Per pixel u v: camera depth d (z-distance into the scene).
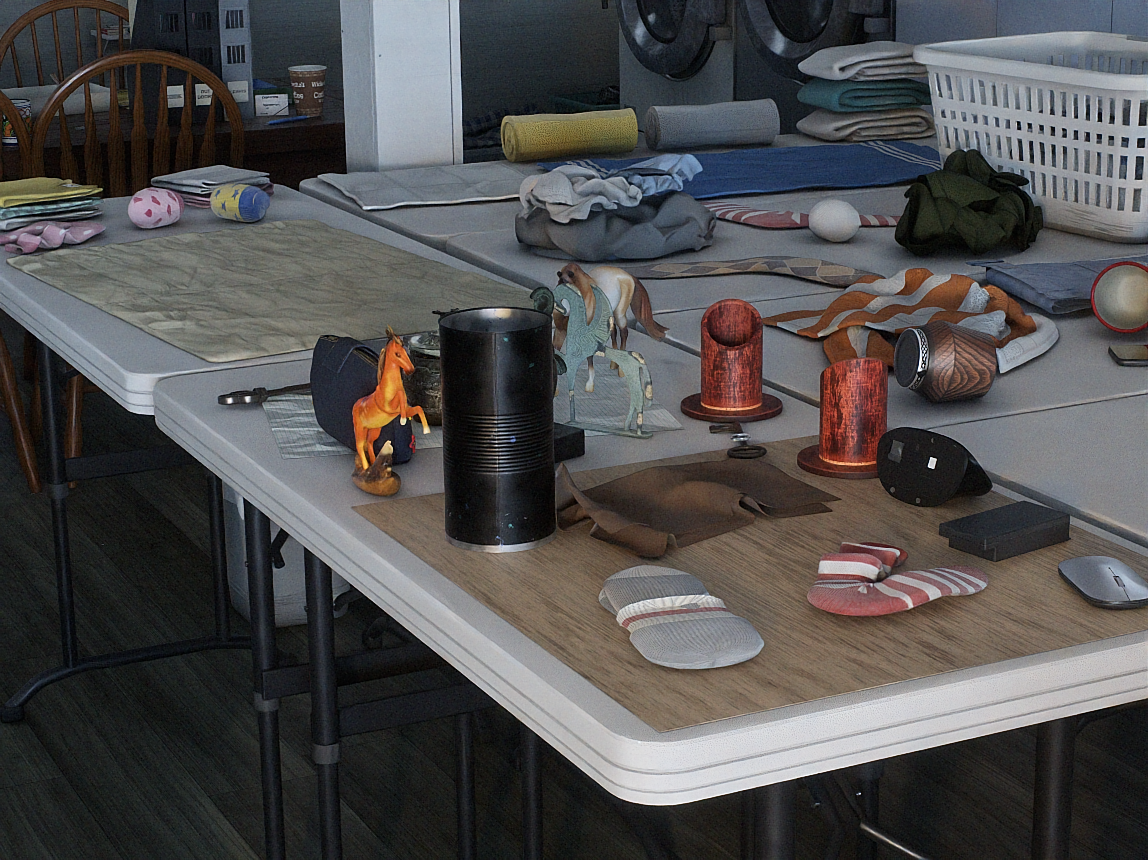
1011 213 3.293
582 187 3.366
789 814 1.829
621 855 3.428
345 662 3.010
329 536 2.194
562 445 2.357
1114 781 3.647
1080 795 3.600
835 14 6.436
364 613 4.439
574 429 2.377
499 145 8.977
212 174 3.891
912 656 1.828
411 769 3.738
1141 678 1.857
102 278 3.243
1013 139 3.522
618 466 2.342
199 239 3.507
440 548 2.102
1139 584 1.931
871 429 2.297
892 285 2.952
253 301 3.075
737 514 2.177
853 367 2.277
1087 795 3.600
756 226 3.568
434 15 4.186
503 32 9.407
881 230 3.523
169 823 3.555
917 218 3.299
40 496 5.197
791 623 1.903
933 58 3.591
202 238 3.513
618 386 2.648
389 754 3.796
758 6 6.835
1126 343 2.812
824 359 2.758
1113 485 2.257
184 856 3.445
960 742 3.806
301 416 2.545
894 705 1.753
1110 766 3.703
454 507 2.096
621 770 1.693
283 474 2.337
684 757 1.681
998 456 2.359
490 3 9.352
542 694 1.793
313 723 2.817
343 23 4.273
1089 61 6.042
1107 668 1.839
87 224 3.575
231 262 3.338
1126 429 2.447
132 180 5.137
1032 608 1.928
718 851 3.436
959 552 2.068
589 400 2.591
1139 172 3.467
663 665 1.796
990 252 3.352
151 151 5.167
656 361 2.761
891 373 2.689
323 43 9.086
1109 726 3.858
